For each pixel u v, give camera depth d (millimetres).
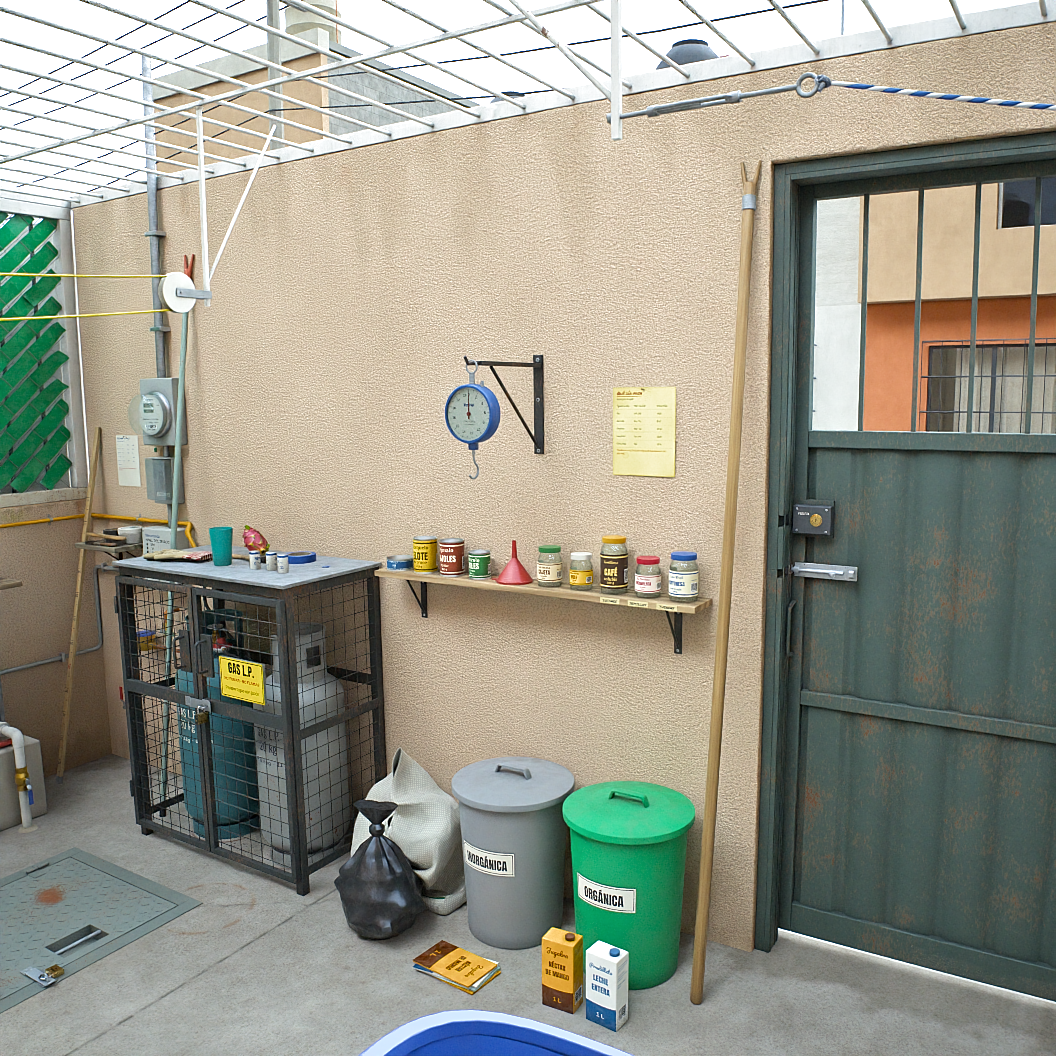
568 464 2754
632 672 2731
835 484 2476
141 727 3346
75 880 3058
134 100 2531
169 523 3696
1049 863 2318
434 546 2972
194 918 2842
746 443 2464
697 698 2633
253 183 3277
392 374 3056
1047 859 2317
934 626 2388
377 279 3039
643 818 2452
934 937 2485
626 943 2452
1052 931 2331
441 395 2963
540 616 2874
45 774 3916
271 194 3238
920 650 2414
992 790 2361
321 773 3107
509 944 2670
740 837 2617
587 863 2463
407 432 3054
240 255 3355
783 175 2342
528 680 2928
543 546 2752
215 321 3466
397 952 2667
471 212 2818
